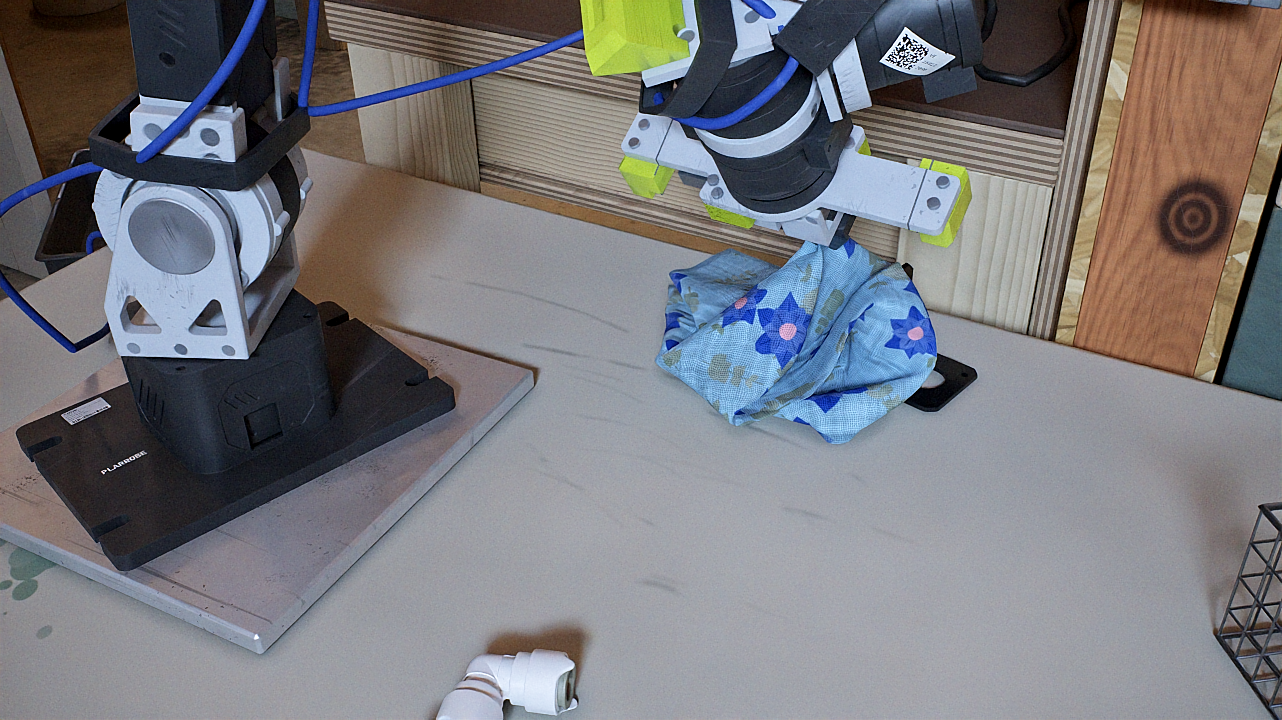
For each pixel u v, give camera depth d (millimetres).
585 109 922
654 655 507
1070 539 560
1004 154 720
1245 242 653
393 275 774
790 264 645
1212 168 642
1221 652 502
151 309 542
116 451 594
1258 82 610
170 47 481
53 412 637
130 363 586
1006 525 569
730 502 586
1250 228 648
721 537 566
